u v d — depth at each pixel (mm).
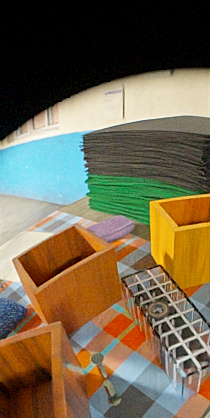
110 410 391
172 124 492
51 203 2298
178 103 944
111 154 516
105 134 449
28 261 411
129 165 519
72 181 1893
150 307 396
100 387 408
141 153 476
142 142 454
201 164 449
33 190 2295
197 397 413
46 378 380
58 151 1631
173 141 429
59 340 298
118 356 439
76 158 1633
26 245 608
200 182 497
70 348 345
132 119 1144
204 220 547
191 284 529
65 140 1489
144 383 418
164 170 498
